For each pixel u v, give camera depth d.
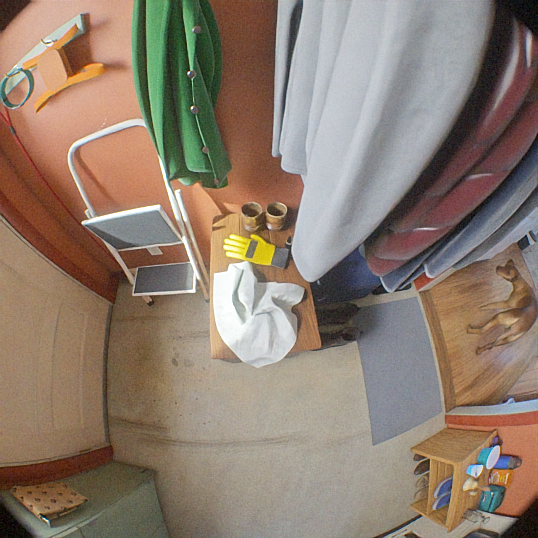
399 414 0.874
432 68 0.054
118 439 0.749
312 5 0.114
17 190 0.394
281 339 0.621
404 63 0.058
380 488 0.642
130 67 0.295
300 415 0.911
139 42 0.182
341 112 0.126
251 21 0.259
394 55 0.056
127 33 0.205
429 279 1.130
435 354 1.040
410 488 0.597
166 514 0.533
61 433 0.430
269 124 0.539
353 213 0.179
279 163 0.675
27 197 0.460
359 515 0.552
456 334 1.095
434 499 0.402
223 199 0.798
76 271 0.815
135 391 0.915
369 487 0.658
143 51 0.207
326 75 0.139
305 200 0.256
